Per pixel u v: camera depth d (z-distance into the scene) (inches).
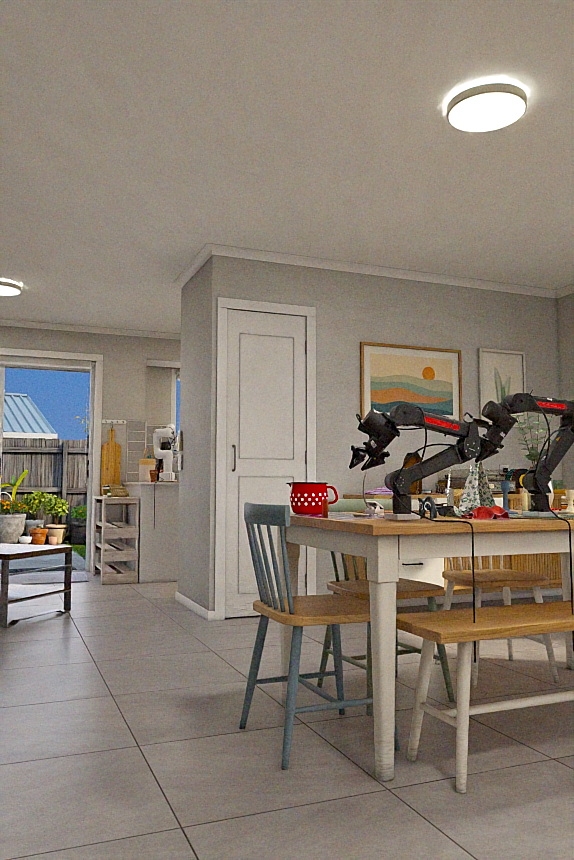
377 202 155.47
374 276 202.14
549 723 100.63
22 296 233.60
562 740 93.94
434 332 208.44
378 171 140.09
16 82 109.23
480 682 121.48
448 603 132.64
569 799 76.31
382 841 67.27
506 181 144.63
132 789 78.68
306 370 191.69
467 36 97.89
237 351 184.82
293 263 192.49
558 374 225.08
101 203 156.22
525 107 112.25
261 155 133.35
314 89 111.06
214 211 160.71
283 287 191.08
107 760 86.94
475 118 115.36
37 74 107.09
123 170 139.79
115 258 194.21
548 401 97.32
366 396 197.63
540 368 222.50
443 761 86.75
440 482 198.99
